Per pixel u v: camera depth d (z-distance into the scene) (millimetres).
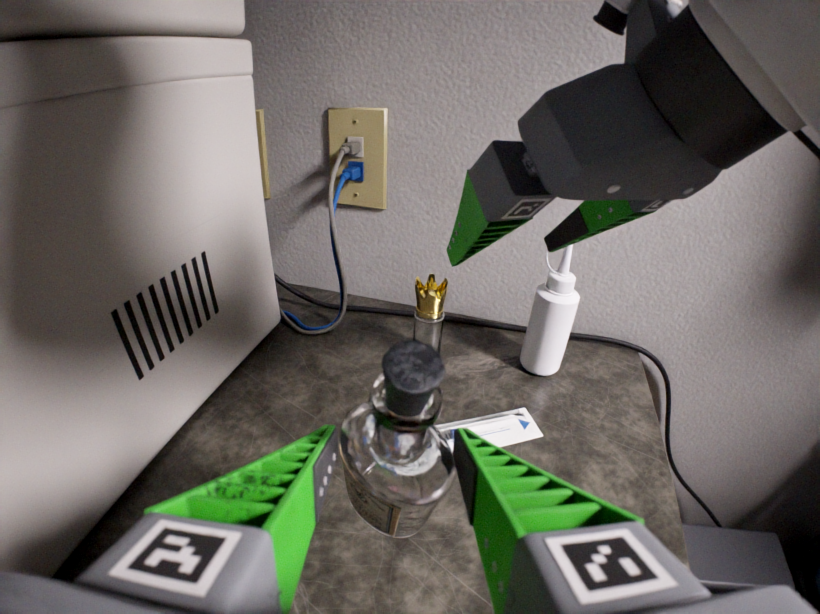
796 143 272
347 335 447
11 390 162
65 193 178
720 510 527
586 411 349
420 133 397
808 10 58
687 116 109
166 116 236
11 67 129
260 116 432
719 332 394
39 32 138
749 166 302
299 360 407
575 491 83
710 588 410
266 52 393
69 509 200
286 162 459
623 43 291
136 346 252
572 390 375
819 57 63
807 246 311
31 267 167
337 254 410
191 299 302
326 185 460
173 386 295
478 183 166
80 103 172
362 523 255
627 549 57
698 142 113
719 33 86
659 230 367
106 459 232
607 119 123
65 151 172
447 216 435
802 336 356
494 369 402
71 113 168
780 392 398
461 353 424
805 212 297
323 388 372
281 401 354
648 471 286
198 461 289
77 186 185
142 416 264
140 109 213
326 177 454
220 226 321
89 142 185
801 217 301
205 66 256
